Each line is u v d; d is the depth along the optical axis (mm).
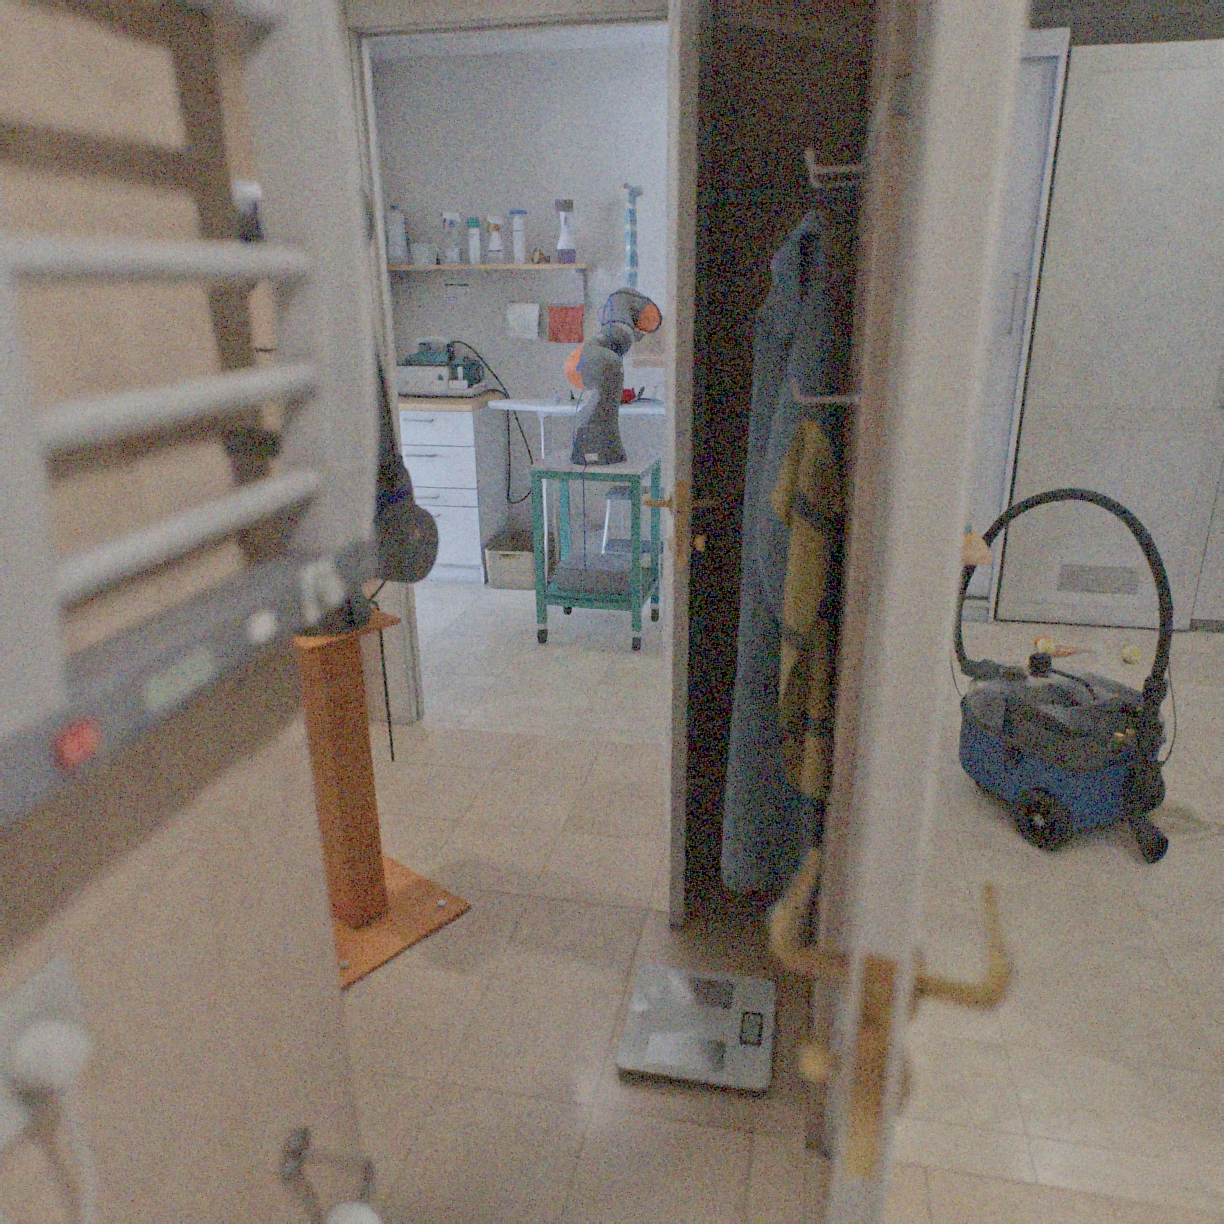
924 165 434
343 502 732
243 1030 817
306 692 2095
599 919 2299
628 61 4288
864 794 1429
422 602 4548
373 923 2269
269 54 608
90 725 482
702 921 2289
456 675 3712
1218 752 3075
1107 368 3820
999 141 420
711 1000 2004
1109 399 3856
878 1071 600
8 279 402
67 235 576
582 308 4609
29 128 544
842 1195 643
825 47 2398
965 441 464
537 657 3882
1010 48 408
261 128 624
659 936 2238
